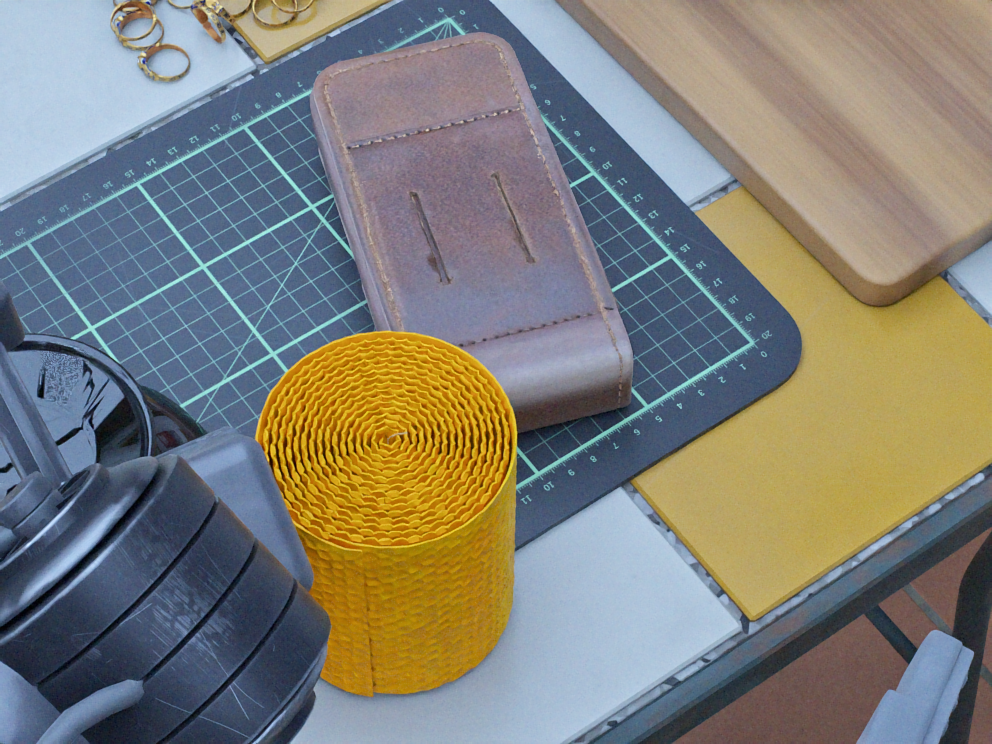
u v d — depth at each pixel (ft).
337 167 3.042
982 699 5.424
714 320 3.081
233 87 3.313
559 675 2.813
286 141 3.236
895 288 3.073
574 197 3.046
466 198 3.015
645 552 2.905
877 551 2.911
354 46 3.330
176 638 1.779
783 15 3.303
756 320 3.081
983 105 3.218
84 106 3.281
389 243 2.976
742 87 3.230
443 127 3.080
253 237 3.147
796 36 3.282
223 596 1.808
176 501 1.811
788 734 5.375
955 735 4.514
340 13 3.376
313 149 3.229
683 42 3.273
